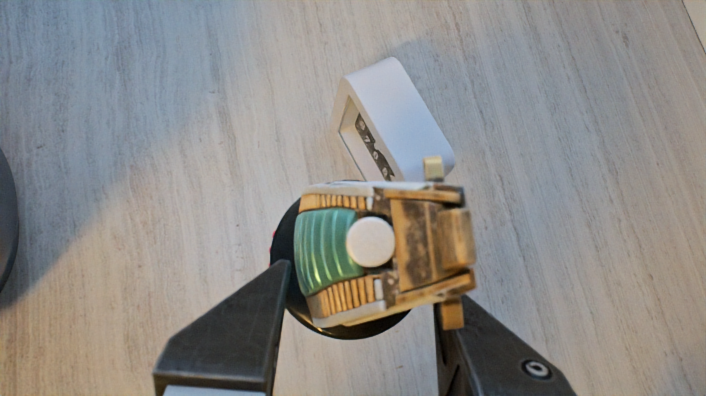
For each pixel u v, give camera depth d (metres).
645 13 0.636
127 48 0.505
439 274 0.105
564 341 0.491
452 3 0.590
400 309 0.117
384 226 0.115
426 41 0.568
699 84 0.616
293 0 0.554
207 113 0.499
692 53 0.629
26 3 0.501
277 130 0.506
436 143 0.405
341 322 0.134
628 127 0.579
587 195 0.544
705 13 0.624
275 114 0.511
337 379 0.446
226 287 0.453
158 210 0.463
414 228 0.110
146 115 0.488
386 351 0.460
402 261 0.114
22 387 0.404
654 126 0.586
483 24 0.588
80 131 0.472
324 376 0.445
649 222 0.547
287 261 0.173
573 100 0.578
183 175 0.476
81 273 0.436
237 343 0.127
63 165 0.461
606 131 0.573
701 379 0.503
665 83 0.608
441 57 0.565
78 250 0.441
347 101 0.438
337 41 0.548
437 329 0.163
